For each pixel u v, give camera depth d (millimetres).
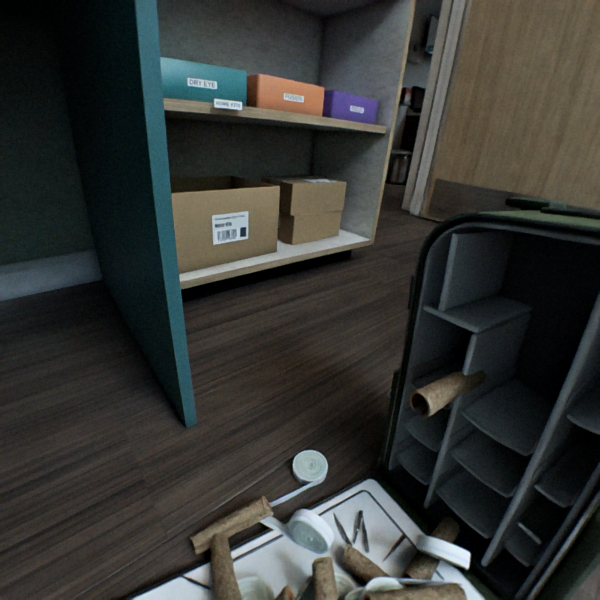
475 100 1494
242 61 859
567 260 270
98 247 767
